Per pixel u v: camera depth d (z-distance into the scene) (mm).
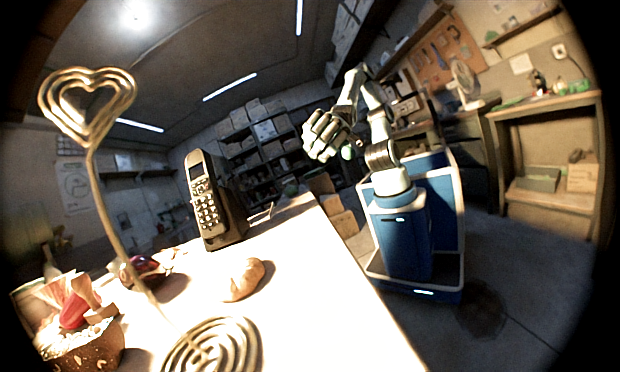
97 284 184
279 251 155
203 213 227
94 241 663
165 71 1443
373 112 647
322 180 1913
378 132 599
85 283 65
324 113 295
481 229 679
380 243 636
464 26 570
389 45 1480
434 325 404
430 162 872
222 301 94
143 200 2448
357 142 427
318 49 2507
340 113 380
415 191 515
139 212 2249
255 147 3457
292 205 342
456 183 484
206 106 2820
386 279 670
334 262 104
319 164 3583
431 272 511
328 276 92
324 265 105
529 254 294
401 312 562
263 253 164
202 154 249
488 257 493
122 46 721
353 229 1516
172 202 3331
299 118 3861
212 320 77
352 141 3230
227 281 104
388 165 533
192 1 796
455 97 1062
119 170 1820
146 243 1908
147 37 853
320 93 3752
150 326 71
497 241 519
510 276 314
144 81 1340
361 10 1189
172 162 3662
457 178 483
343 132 279
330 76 2796
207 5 928
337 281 84
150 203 2617
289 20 1603
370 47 1802
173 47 1192
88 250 574
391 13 1126
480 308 322
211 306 93
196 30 1161
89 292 65
